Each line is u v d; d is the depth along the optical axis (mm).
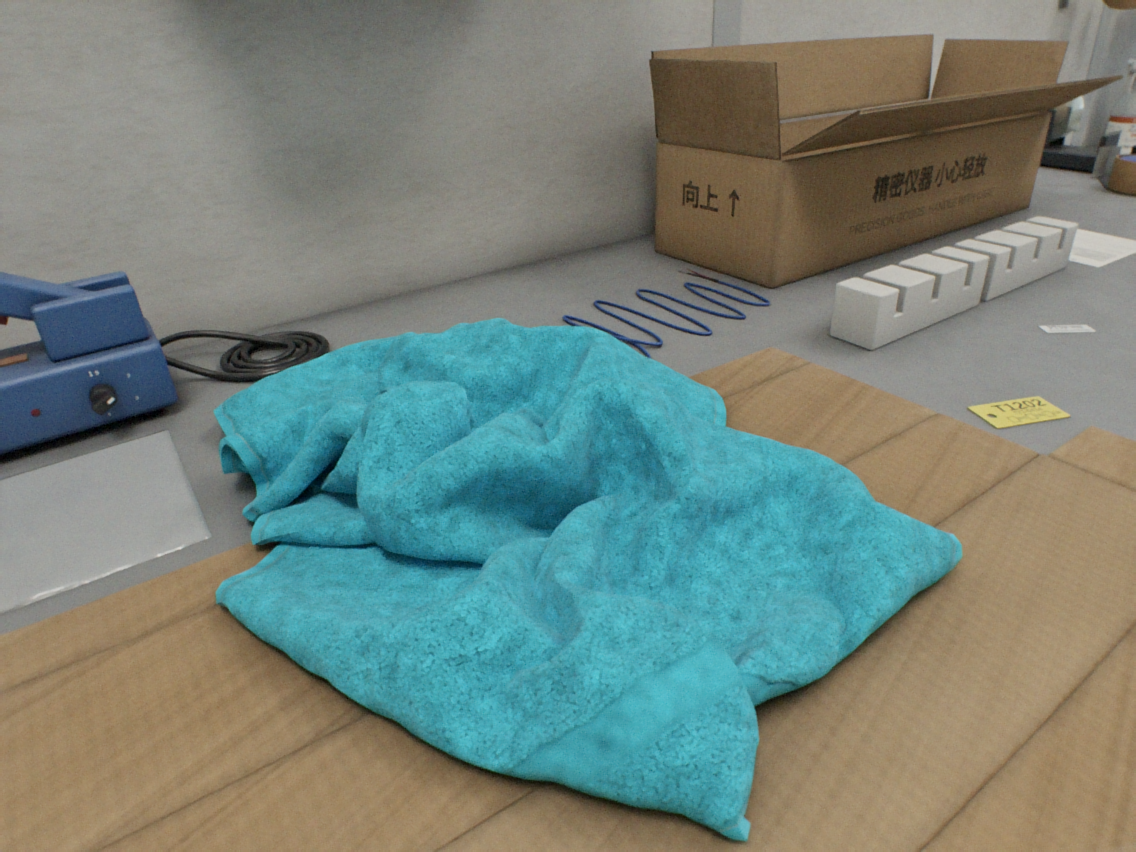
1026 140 955
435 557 364
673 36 887
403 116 740
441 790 277
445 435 390
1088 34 1460
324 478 443
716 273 822
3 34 537
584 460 382
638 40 862
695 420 429
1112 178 1105
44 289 515
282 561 397
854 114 626
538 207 873
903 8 1105
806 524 376
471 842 259
